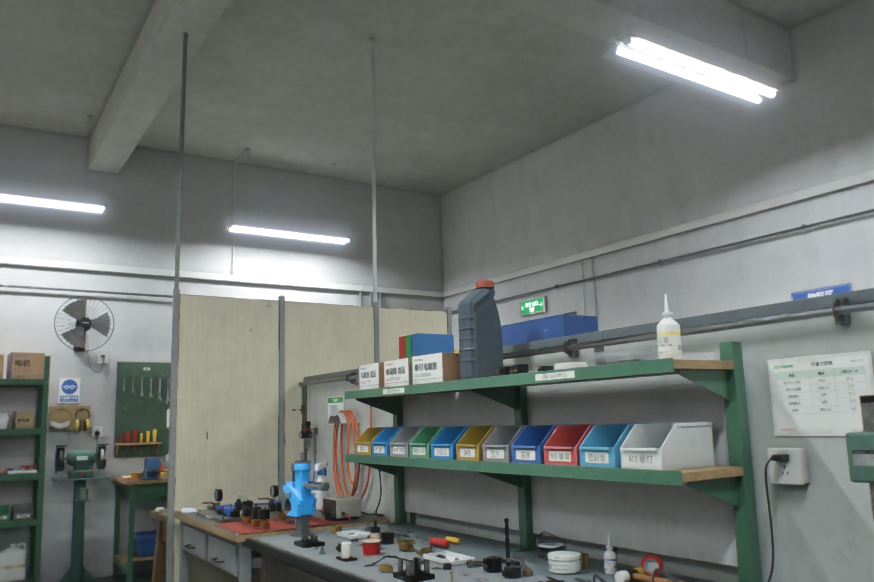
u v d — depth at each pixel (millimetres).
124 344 6509
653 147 5992
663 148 5904
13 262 6095
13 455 5911
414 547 2550
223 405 4096
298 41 5047
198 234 7024
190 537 3596
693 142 5660
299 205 7645
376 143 6966
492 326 2588
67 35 4857
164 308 6746
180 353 4014
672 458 1778
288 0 4547
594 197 6521
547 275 6975
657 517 2053
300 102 6020
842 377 1698
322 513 3583
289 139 6803
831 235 4696
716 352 1931
